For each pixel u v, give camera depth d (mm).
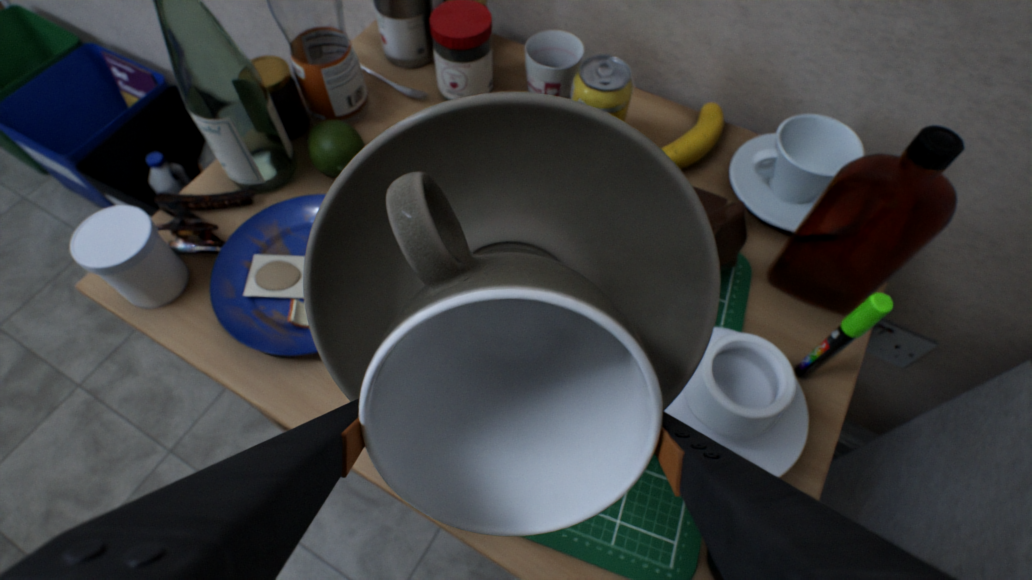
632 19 720
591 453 175
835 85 652
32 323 1435
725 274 614
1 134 1519
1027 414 681
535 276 138
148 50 1500
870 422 1104
